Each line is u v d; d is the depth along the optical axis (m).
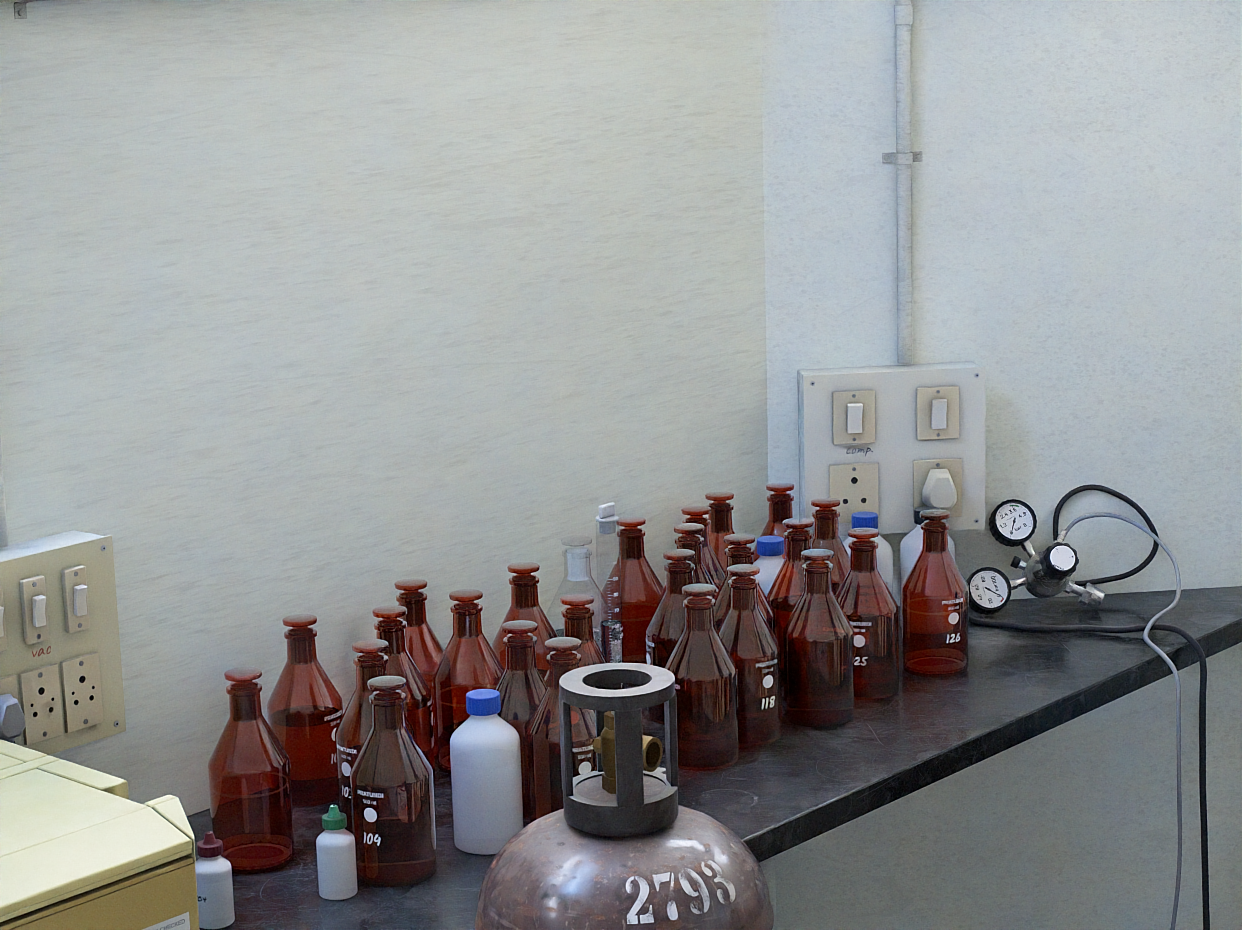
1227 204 3.500
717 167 3.344
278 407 2.831
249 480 2.812
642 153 3.231
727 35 3.327
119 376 2.663
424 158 2.950
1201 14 3.440
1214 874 3.708
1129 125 3.461
